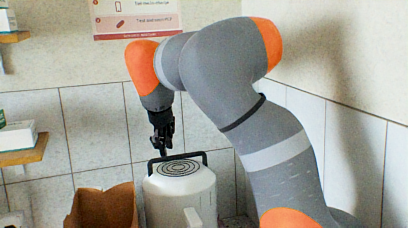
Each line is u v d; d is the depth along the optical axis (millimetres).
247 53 682
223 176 1529
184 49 694
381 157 784
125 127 1364
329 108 930
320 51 952
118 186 1118
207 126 1456
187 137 1443
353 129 855
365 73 808
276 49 726
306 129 1045
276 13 1146
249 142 692
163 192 1087
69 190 1363
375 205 822
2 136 1098
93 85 1298
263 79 1270
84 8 1242
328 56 923
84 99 1301
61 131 1305
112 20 1272
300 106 1060
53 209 1363
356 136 848
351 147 870
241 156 728
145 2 1288
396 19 716
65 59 1262
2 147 1109
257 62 698
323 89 959
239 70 676
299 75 1060
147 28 1310
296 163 682
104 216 1128
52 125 1293
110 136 1357
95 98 1310
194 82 677
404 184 737
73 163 1343
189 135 1443
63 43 1249
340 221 714
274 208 682
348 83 864
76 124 1314
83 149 1341
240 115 676
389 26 733
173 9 1320
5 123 1146
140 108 1363
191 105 1416
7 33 1041
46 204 1352
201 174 1133
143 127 1383
